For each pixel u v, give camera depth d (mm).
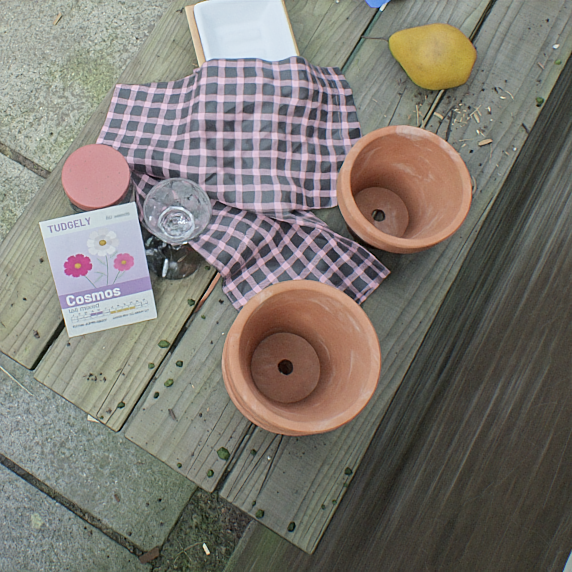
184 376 742
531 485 514
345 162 703
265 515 703
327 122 812
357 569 737
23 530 1414
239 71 783
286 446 722
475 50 798
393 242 679
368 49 852
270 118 774
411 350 750
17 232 786
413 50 800
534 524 488
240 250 748
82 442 1463
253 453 717
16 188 1620
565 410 529
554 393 553
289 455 719
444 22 862
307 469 716
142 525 1417
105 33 1734
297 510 705
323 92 805
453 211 700
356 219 687
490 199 798
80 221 700
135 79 839
